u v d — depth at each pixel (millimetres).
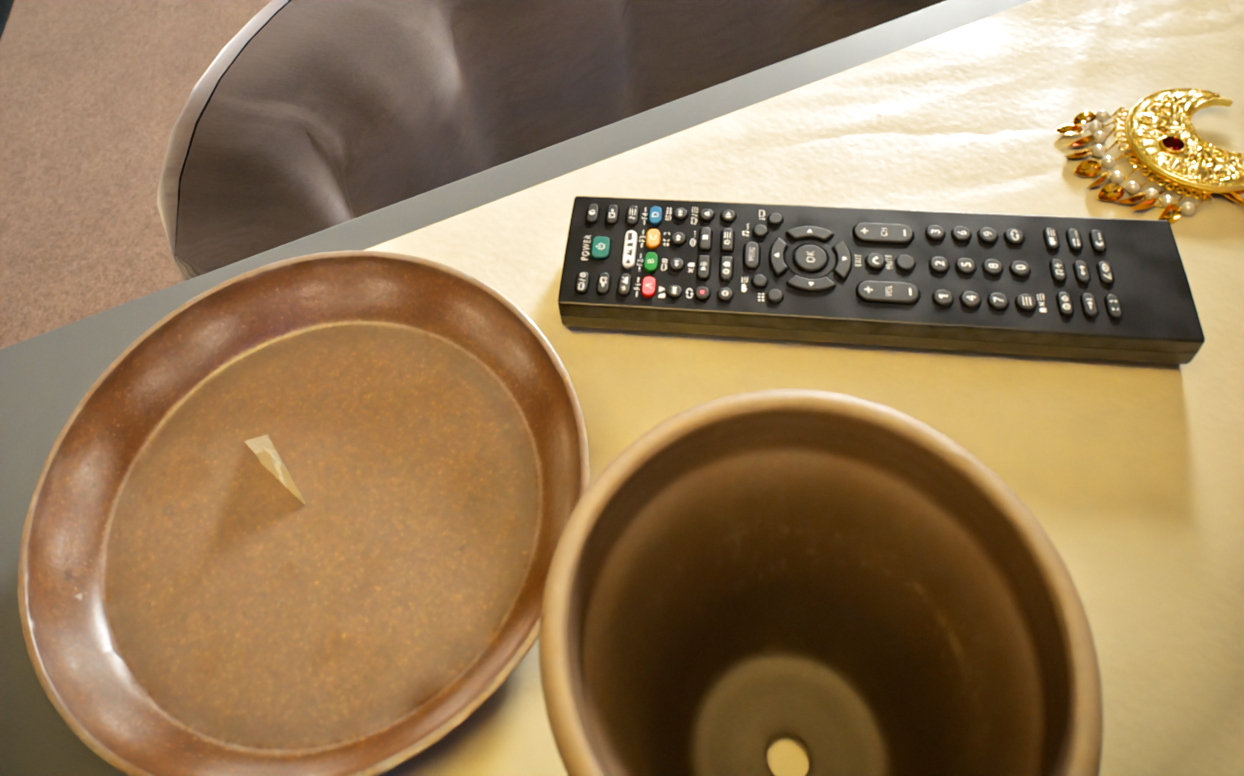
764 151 450
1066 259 373
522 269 421
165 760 299
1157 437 350
